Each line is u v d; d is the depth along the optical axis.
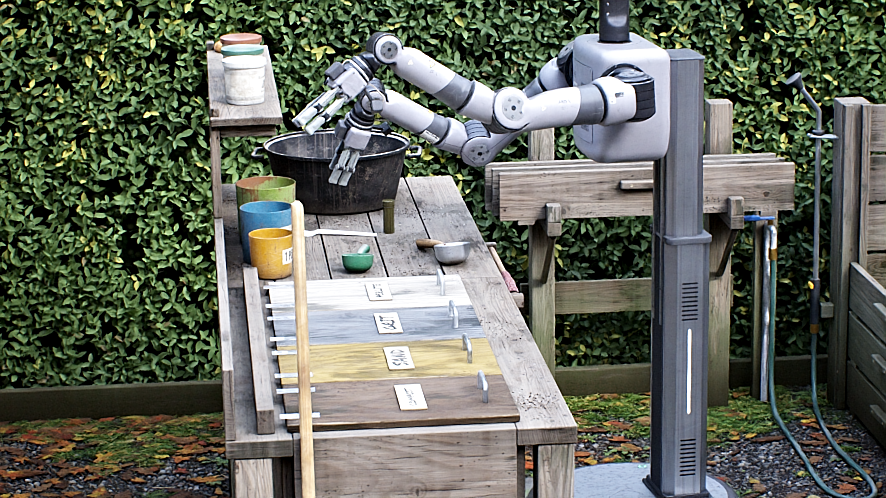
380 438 4.471
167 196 7.297
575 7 7.414
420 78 5.124
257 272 5.576
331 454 4.469
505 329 5.142
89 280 7.320
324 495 4.486
